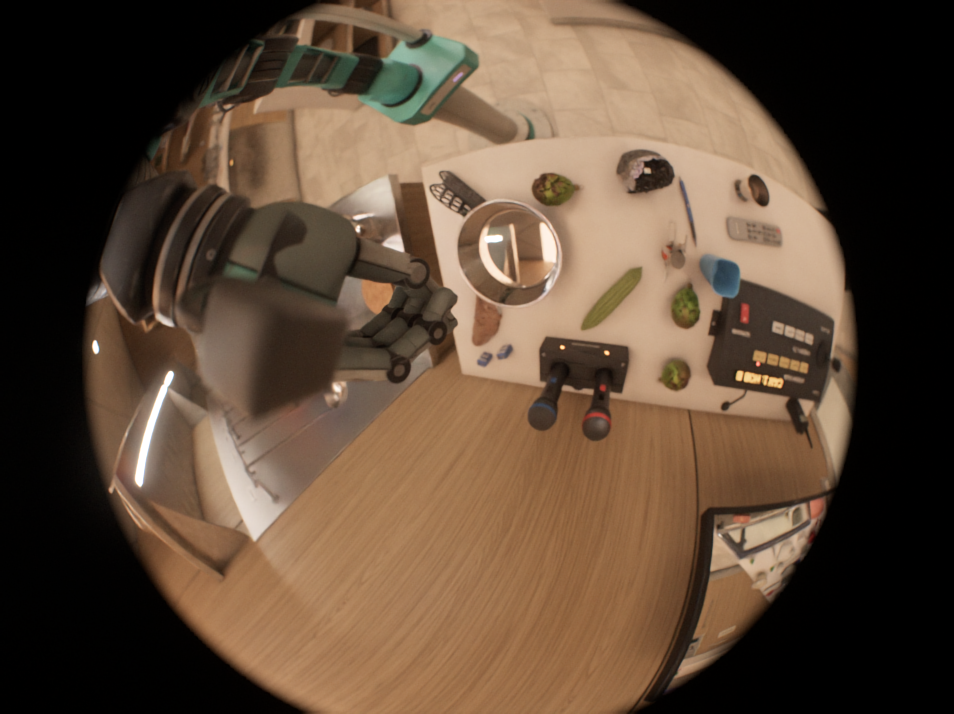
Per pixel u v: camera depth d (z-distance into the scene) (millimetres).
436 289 138
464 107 545
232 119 687
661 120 552
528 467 476
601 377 475
